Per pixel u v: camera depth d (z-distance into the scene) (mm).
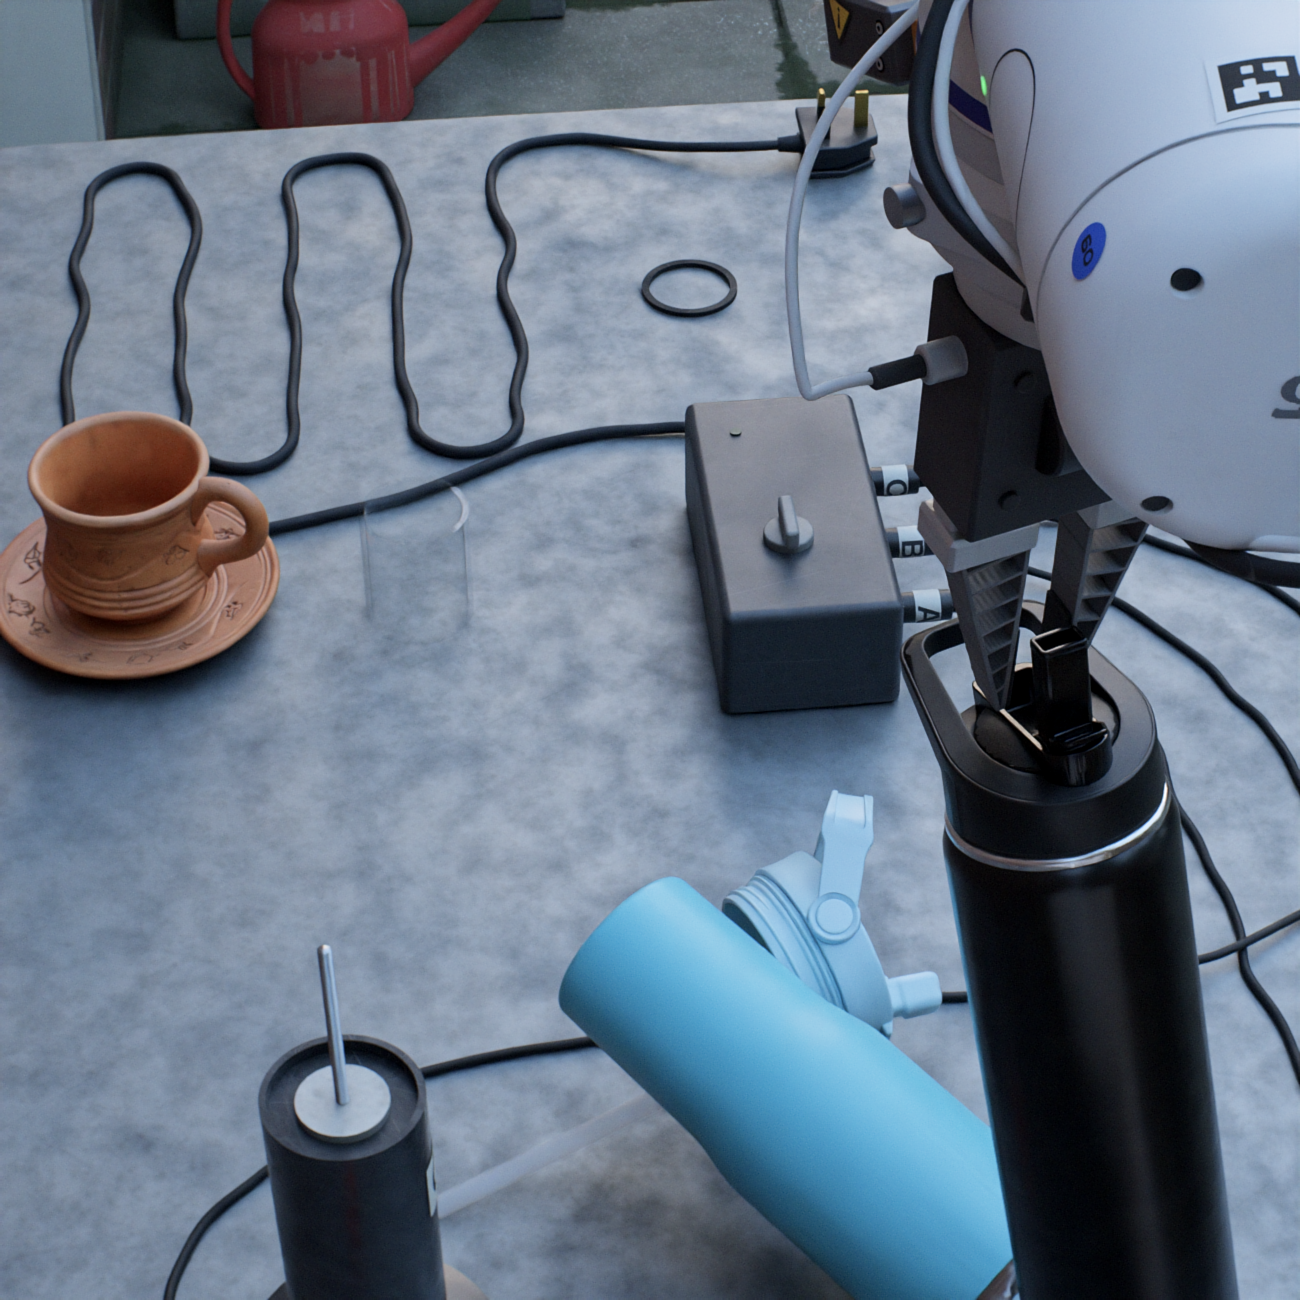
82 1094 1313
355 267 1802
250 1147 1296
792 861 1329
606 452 1676
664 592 1589
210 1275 1242
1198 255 597
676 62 3554
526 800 1467
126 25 3583
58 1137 1293
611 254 1822
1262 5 632
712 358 1746
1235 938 1416
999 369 839
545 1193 1285
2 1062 1324
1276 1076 1351
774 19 3644
